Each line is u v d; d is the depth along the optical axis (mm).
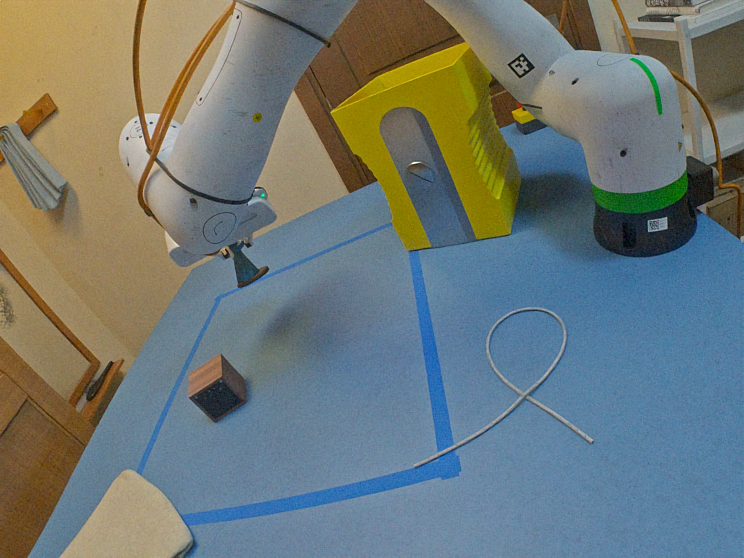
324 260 946
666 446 320
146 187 448
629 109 412
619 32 1163
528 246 650
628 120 421
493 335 535
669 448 317
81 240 1510
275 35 352
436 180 674
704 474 283
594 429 371
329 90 1283
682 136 437
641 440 338
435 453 434
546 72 552
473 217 698
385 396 535
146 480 580
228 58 368
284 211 1502
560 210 688
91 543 507
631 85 399
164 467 605
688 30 872
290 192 1464
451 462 416
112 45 1137
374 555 366
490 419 437
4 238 1349
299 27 350
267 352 745
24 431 730
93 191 1405
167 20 1119
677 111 415
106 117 1264
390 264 799
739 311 378
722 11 867
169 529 467
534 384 439
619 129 433
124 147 476
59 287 1562
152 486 563
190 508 511
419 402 502
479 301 600
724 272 426
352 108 637
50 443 780
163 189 426
